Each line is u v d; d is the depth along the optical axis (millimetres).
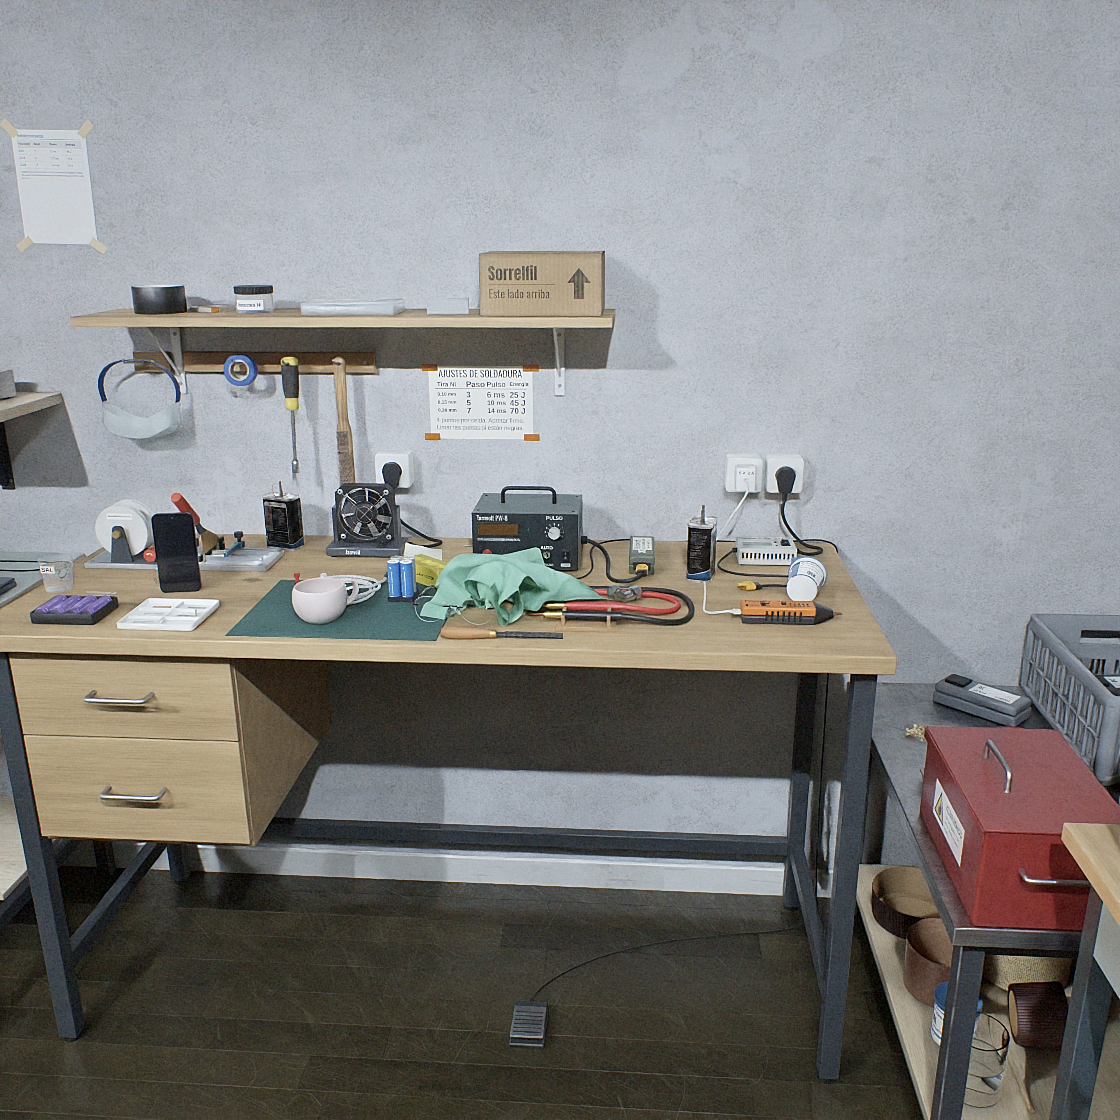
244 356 2071
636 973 2181
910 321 2016
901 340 2028
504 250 2033
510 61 1928
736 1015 2064
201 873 2523
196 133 2010
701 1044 1993
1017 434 2067
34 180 2059
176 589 1899
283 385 2075
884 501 2129
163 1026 2046
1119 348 2002
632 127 1947
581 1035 2016
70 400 2195
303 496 2222
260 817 1876
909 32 1863
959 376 2041
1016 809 1459
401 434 2163
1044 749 1622
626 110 1939
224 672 1730
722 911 2373
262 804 1885
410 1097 1877
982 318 2004
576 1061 1954
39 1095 1886
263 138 2003
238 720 1767
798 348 2048
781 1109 1847
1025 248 1960
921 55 1873
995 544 2139
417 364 2115
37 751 1805
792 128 1926
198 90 1985
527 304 1886
